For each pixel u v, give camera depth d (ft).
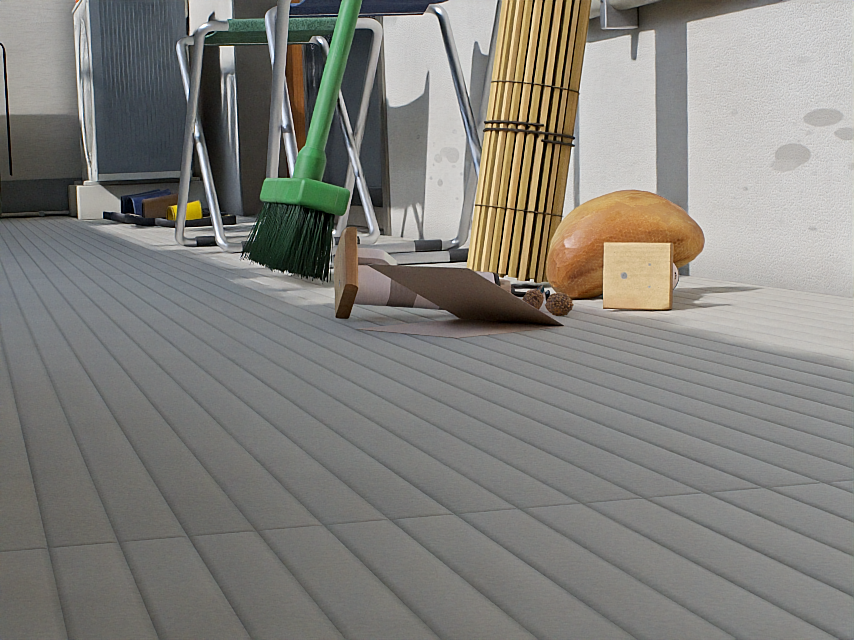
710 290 6.043
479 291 4.943
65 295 7.053
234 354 4.568
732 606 1.858
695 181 6.640
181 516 2.464
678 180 6.798
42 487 2.730
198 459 2.951
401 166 11.095
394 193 11.319
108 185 18.465
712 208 6.503
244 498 2.575
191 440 3.146
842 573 1.981
